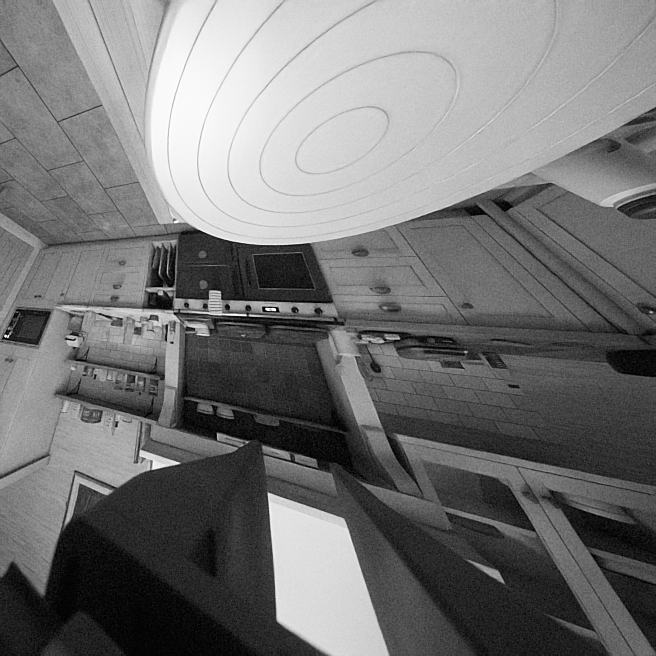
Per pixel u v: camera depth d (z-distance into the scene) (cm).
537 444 110.3
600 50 8.9
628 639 69.5
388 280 128.0
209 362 182.3
